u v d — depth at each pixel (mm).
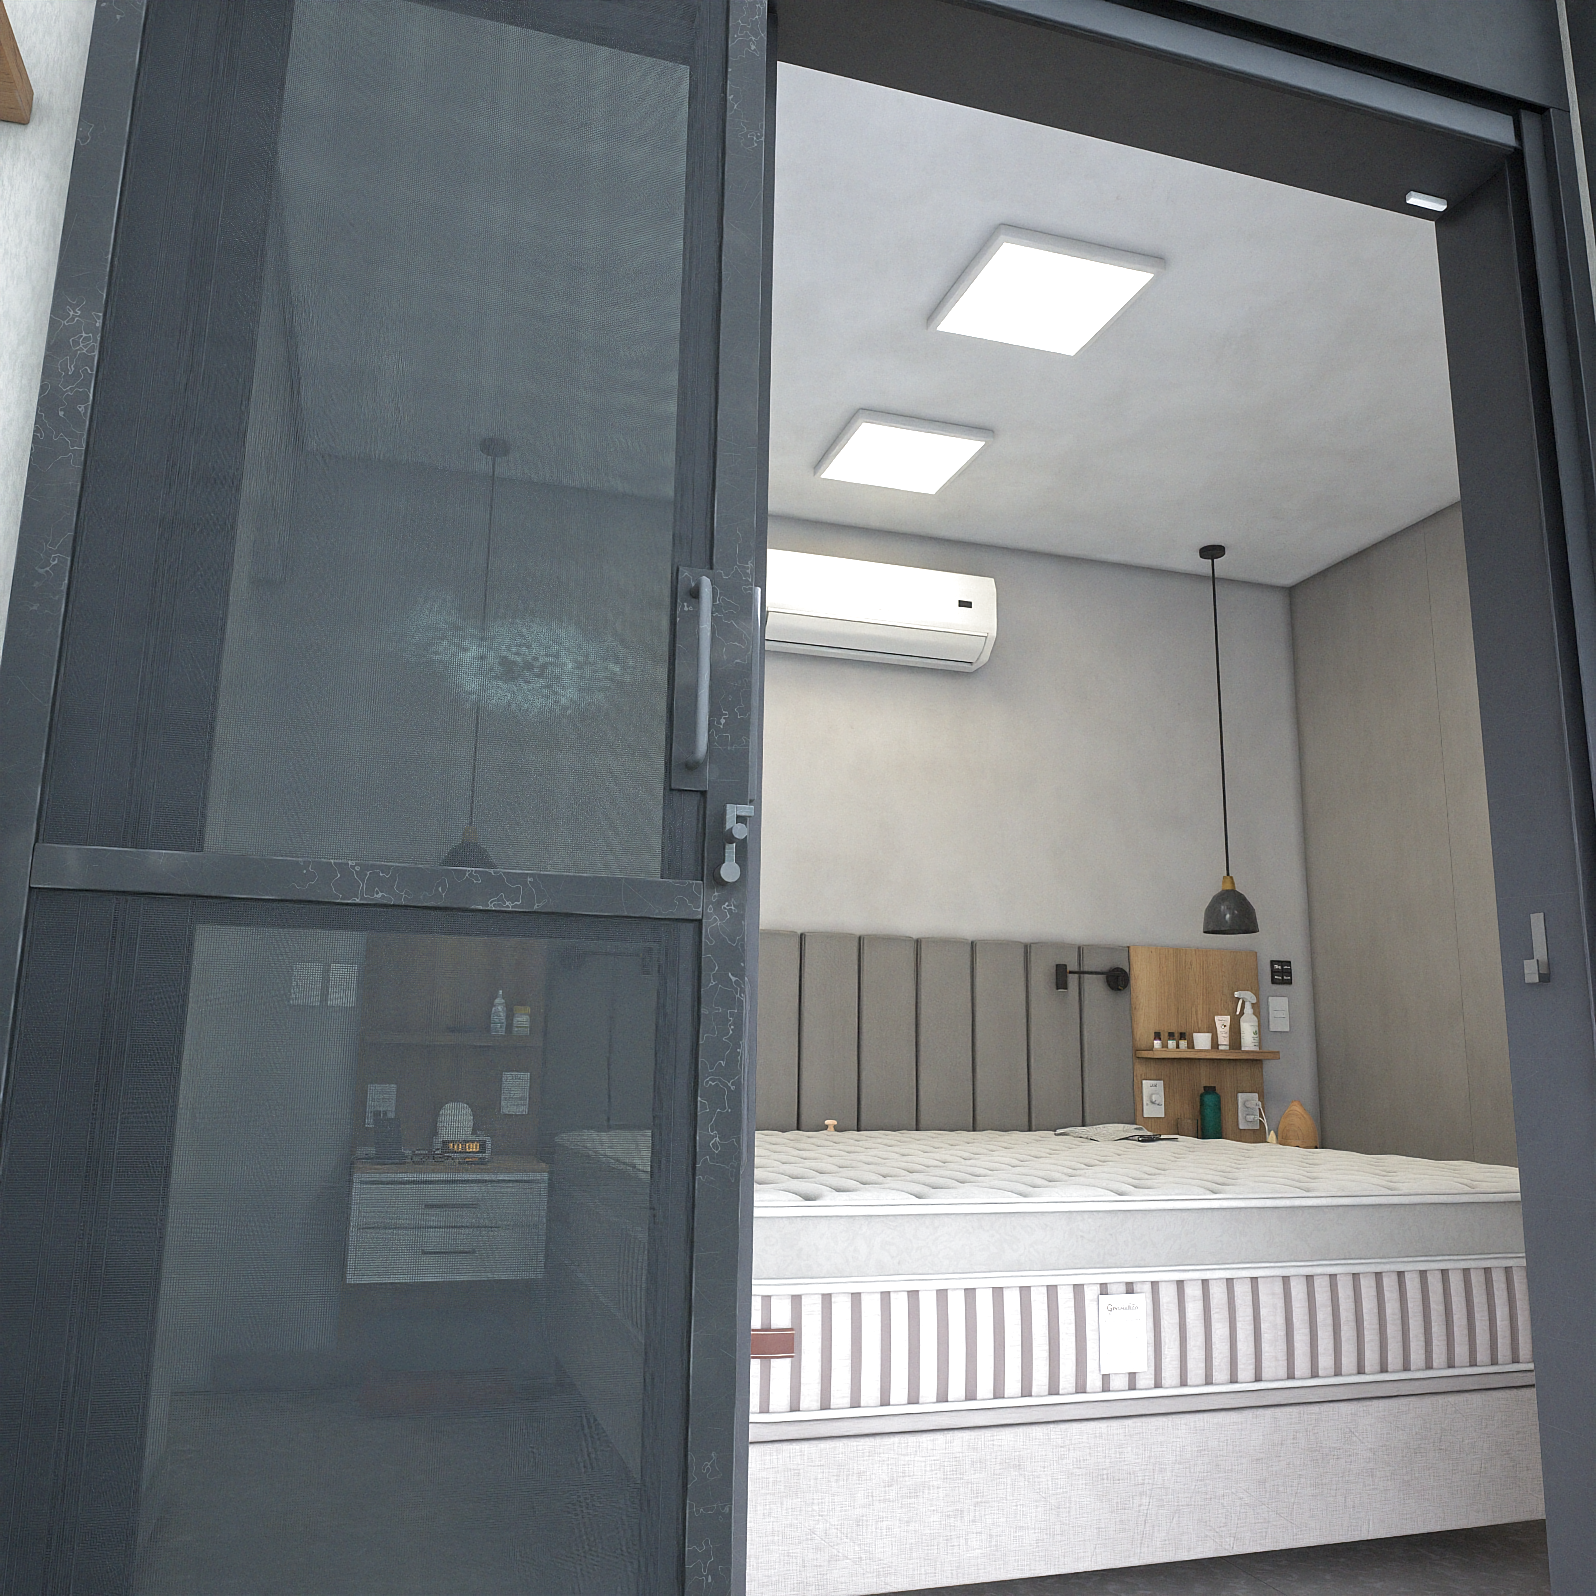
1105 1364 2148
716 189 1170
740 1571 1093
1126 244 3040
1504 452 1572
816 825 4418
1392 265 3097
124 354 1023
